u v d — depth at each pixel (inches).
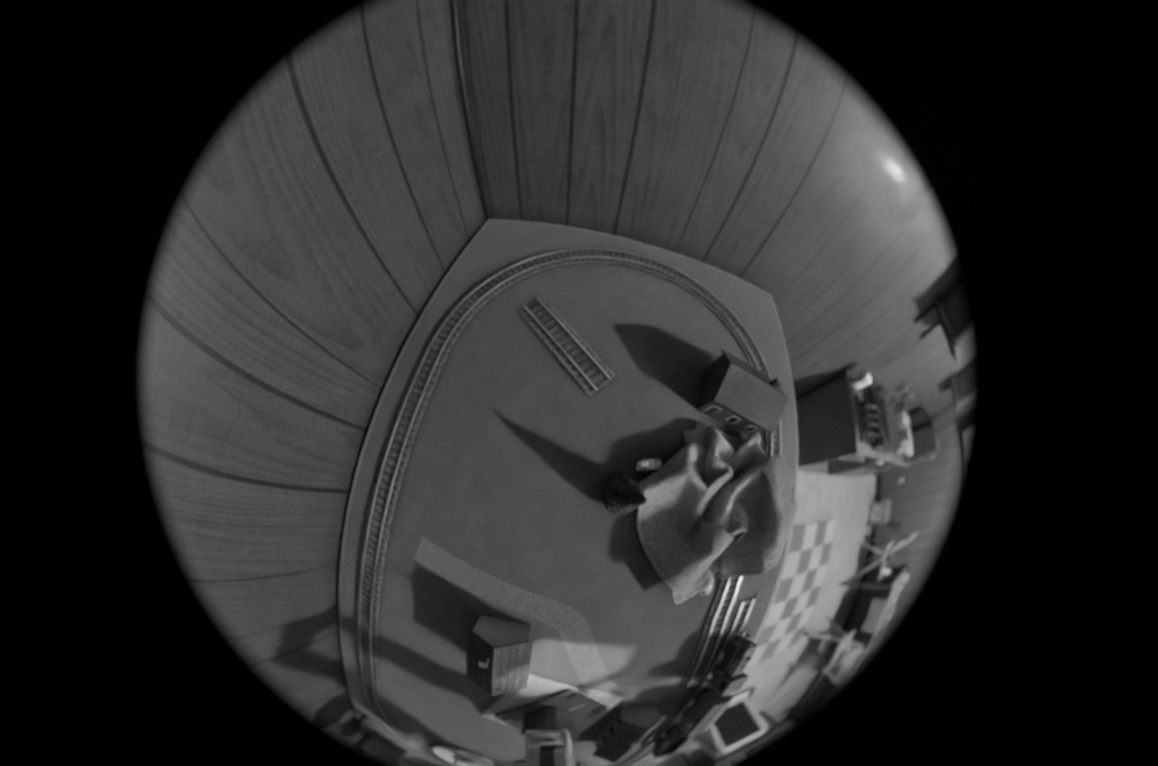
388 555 12.22
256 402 6.03
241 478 4.30
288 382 8.46
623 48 5.70
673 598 11.44
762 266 21.06
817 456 30.06
